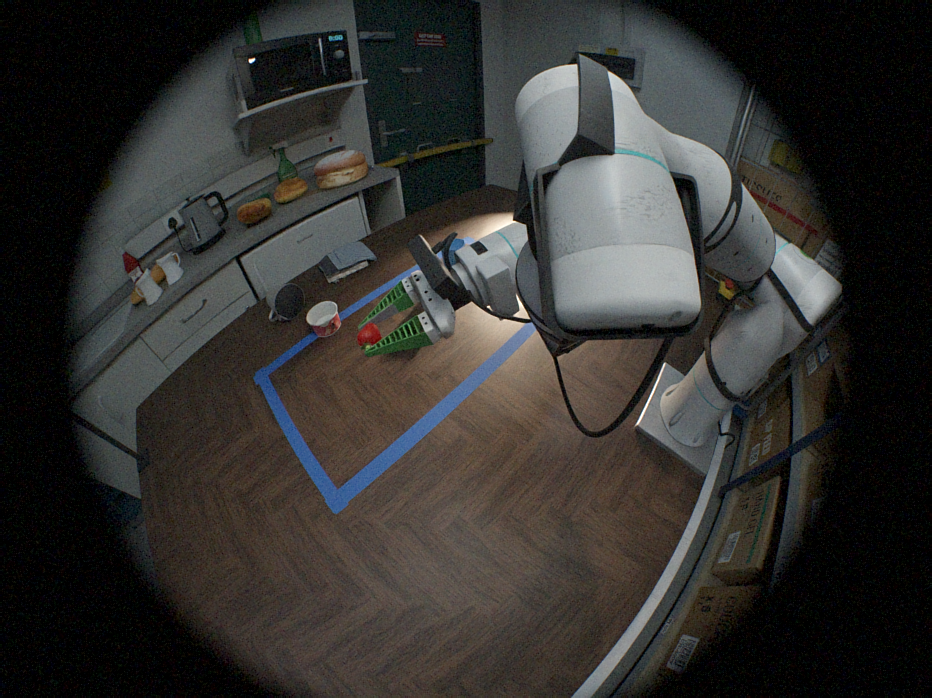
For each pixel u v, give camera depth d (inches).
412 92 52.77
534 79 5.28
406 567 15.24
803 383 26.41
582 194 4.85
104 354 19.72
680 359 24.70
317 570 14.57
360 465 20.12
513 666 10.11
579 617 11.94
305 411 23.15
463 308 30.40
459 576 14.81
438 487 19.02
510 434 21.41
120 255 25.83
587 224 4.85
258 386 24.94
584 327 5.58
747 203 5.48
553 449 20.35
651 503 16.44
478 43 50.56
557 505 17.57
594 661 9.47
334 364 26.41
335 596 13.42
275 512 17.14
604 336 5.71
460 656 10.85
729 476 38.46
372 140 54.66
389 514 17.73
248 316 32.18
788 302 8.10
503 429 21.71
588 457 19.63
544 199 5.72
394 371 25.64
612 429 9.46
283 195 38.02
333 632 11.51
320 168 37.93
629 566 13.70
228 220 41.27
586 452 19.91
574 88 4.61
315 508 17.71
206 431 21.32
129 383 24.77
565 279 5.41
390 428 22.12
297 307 30.93
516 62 57.42
